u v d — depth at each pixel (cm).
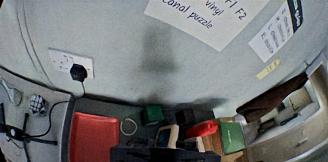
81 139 24.4
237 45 24.0
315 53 29.6
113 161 9.9
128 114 39.9
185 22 18.1
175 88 38.4
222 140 35.0
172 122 47.9
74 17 12.4
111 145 29.2
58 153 16.0
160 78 32.1
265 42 23.0
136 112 42.2
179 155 10.6
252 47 24.7
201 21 18.1
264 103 63.5
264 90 64.4
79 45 17.6
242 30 20.0
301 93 171.0
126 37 19.1
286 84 50.2
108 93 35.8
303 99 158.9
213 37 21.5
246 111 85.1
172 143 30.5
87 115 27.7
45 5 7.2
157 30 19.0
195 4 15.2
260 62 31.6
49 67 19.2
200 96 48.0
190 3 15.0
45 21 9.6
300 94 174.5
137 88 35.2
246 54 27.2
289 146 85.1
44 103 19.5
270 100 59.5
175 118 50.0
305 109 128.2
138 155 11.6
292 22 15.1
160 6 15.1
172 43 22.1
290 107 204.7
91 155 23.2
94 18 14.2
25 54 11.2
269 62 32.4
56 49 15.8
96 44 18.7
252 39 22.2
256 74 39.1
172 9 15.7
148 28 18.4
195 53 25.3
